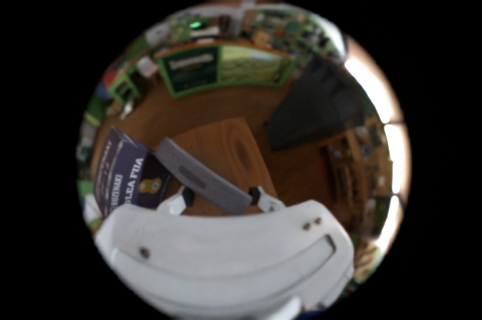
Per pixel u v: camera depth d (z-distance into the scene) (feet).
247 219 0.176
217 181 0.266
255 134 4.146
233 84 4.498
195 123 3.624
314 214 0.182
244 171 0.629
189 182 0.246
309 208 0.205
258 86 5.023
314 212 0.189
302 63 3.162
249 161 0.649
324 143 4.673
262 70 3.790
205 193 0.252
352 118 0.853
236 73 3.696
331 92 0.882
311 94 1.463
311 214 0.184
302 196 4.170
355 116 0.753
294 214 0.189
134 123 2.708
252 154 0.663
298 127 2.285
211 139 0.618
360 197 2.879
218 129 0.642
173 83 2.614
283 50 2.669
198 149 0.586
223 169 0.601
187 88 3.419
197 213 0.511
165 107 3.372
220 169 0.597
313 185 4.485
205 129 0.620
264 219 0.177
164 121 3.272
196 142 0.590
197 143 0.591
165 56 1.029
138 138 2.752
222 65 2.882
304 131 2.138
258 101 4.650
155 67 2.064
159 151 0.235
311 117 1.752
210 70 2.951
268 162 4.034
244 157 0.646
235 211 0.261
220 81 3.928
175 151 0.250
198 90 3.923
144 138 2.870
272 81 4.931
